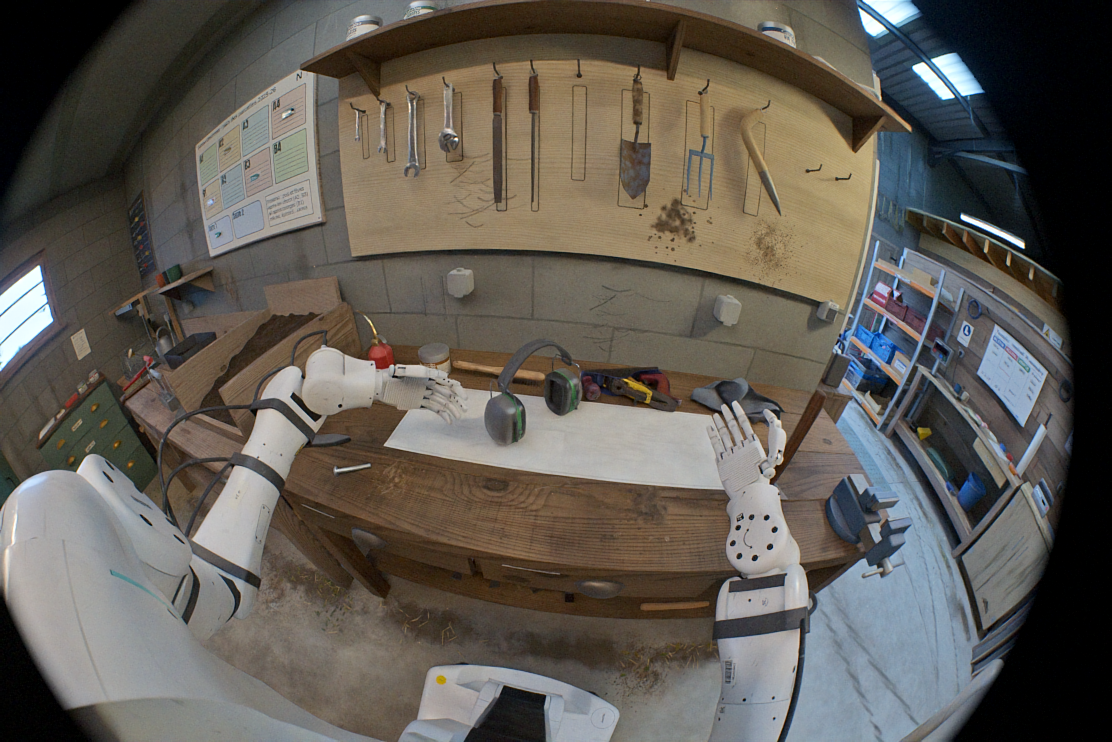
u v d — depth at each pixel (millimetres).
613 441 695
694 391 806
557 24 388
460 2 390
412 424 743
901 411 1537
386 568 1058
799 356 811
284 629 888
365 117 623
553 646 979
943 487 854
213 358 816
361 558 958
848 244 536
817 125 375
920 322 1225
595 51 451
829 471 558
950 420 1006
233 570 224
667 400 757
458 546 493
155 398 855
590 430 726
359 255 901
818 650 675
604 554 474
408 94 553
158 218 870
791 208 557
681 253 730
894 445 1625
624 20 331
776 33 205
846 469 551
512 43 466
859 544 373
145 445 1467
